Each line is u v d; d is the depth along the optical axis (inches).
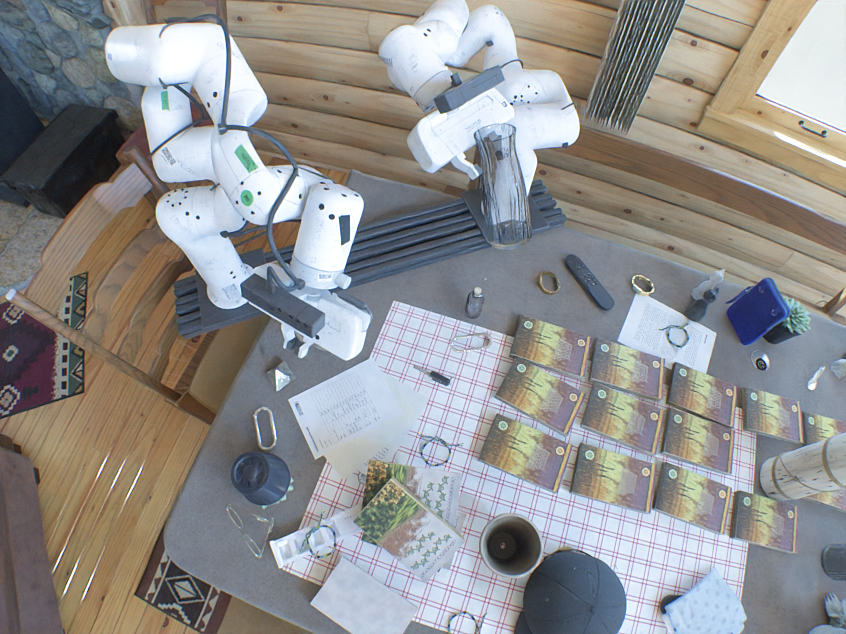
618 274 43.93
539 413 36.55
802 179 55.13
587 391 38.20
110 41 20.97
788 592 29.70
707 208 66.79
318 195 21.51
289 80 73.66
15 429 64.30
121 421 66.00
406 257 42.56
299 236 22.96
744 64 44.65
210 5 57.58
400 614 29.44
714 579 30.14
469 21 36.49
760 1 39.05
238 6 62.12
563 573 28.13
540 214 45.00
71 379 68.70
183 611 53.44
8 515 49.08
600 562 29.07
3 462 52.70
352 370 38.87
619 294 42.84
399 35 24.78
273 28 64.18
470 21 36.42
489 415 37.20
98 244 82.41
